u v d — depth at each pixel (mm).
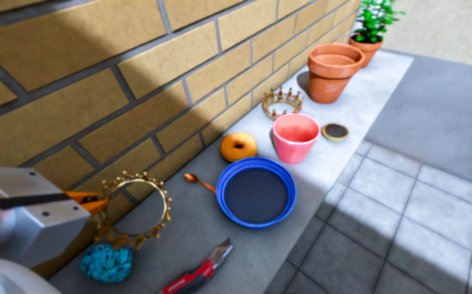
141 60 328
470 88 930
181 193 488
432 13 861
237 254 391
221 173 517
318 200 449
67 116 288
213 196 476
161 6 316
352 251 992
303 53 774
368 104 644
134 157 410
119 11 276
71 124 297
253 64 569
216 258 375
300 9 618
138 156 416
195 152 555
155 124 410
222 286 359
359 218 1091
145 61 333
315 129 472
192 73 423
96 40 272
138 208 471
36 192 216
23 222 185
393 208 1112
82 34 258
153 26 319
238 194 469
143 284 371
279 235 407
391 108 1200
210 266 360
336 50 632
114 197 420
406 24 934
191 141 520
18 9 212
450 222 1042
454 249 963
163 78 373
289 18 592
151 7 304
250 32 493
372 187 1202
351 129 580
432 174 1226
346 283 911
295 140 547
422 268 924
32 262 202
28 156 276
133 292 364
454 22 838
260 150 556
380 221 1073
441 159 1198
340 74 551
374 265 947
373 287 894
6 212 178
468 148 1078
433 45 920
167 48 352
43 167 296
